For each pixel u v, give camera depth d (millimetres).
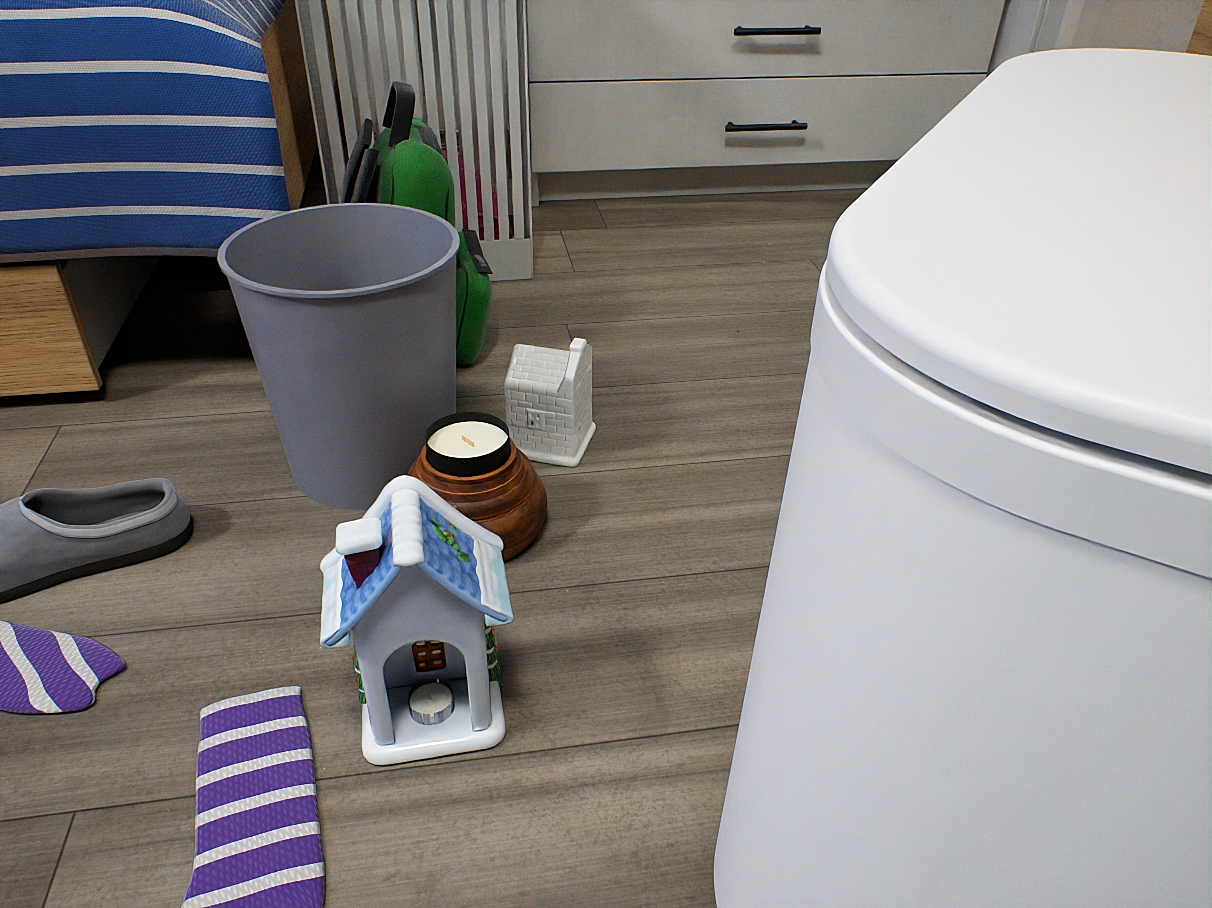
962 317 240
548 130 1691
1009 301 248
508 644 849
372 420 933
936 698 278
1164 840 259
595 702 796
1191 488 208
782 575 340
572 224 1714
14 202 1004
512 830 694
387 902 647
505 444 908
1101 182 332
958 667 268
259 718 762
